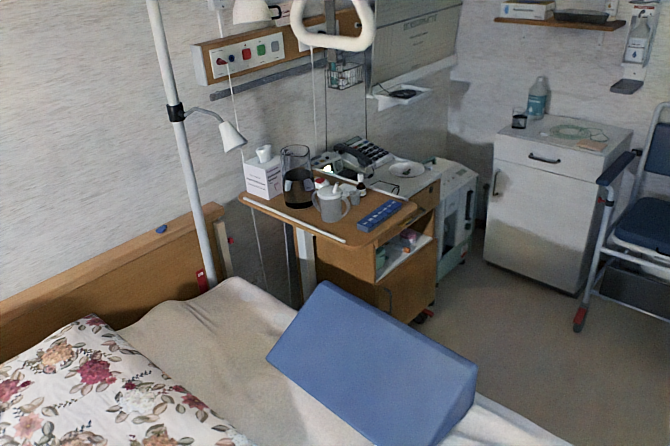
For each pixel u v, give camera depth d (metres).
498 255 2.765
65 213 1.572
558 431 1.976
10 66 1.345
